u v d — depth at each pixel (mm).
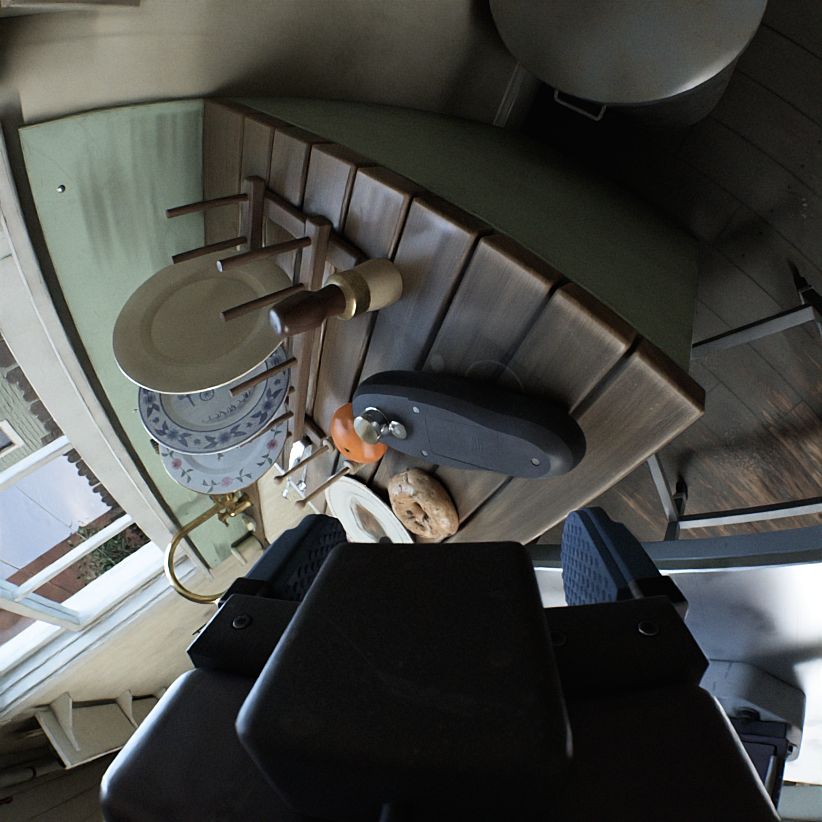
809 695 217
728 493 974
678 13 255
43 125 222
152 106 300
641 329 224
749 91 489
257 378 377
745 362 798
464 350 290
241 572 1772
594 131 779
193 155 386
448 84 615
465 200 276
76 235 334
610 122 741
